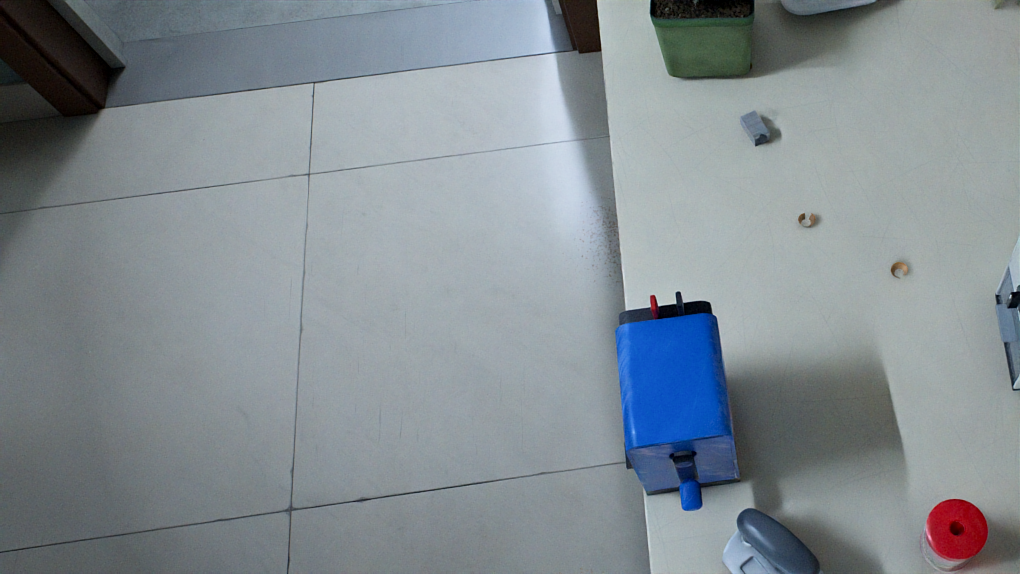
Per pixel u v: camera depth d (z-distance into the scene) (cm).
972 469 80.9
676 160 93.5
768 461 81.4
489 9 198.2
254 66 193.0
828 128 94.8
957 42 98.9
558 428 161.9
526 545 154.1
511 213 178.7
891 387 83.9
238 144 185.5
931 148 93.8
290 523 156.1
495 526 155.4
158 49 195.0
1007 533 78.8
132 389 165.6
